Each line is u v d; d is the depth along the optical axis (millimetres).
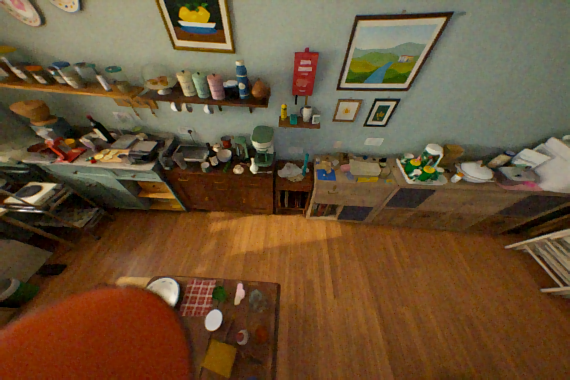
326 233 2240
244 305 1123
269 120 1762
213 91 1407
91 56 1492
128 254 2070
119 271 1960
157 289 1151
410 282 1915
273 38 1293
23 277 1898
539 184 1711
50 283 1903
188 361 263
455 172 1847
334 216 2351
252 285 1191
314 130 1810
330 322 1690
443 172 1837
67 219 2085
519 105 1548
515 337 1684
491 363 1575
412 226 2295
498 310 1797
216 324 980
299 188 1921
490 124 1673
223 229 2262
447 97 1518
